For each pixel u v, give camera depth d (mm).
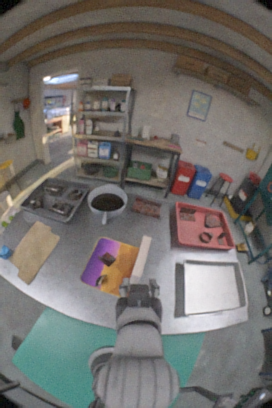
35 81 1315
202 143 2008
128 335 69
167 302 404
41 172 2381
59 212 600
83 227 598
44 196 694
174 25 475
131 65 1288
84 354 277
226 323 324
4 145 1479
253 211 2148
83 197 688
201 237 632
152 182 2208
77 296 371
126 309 114
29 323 623
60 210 603
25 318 641
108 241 564
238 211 2180
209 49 773
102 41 923
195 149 2108
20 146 1915
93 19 369
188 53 986
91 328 379
